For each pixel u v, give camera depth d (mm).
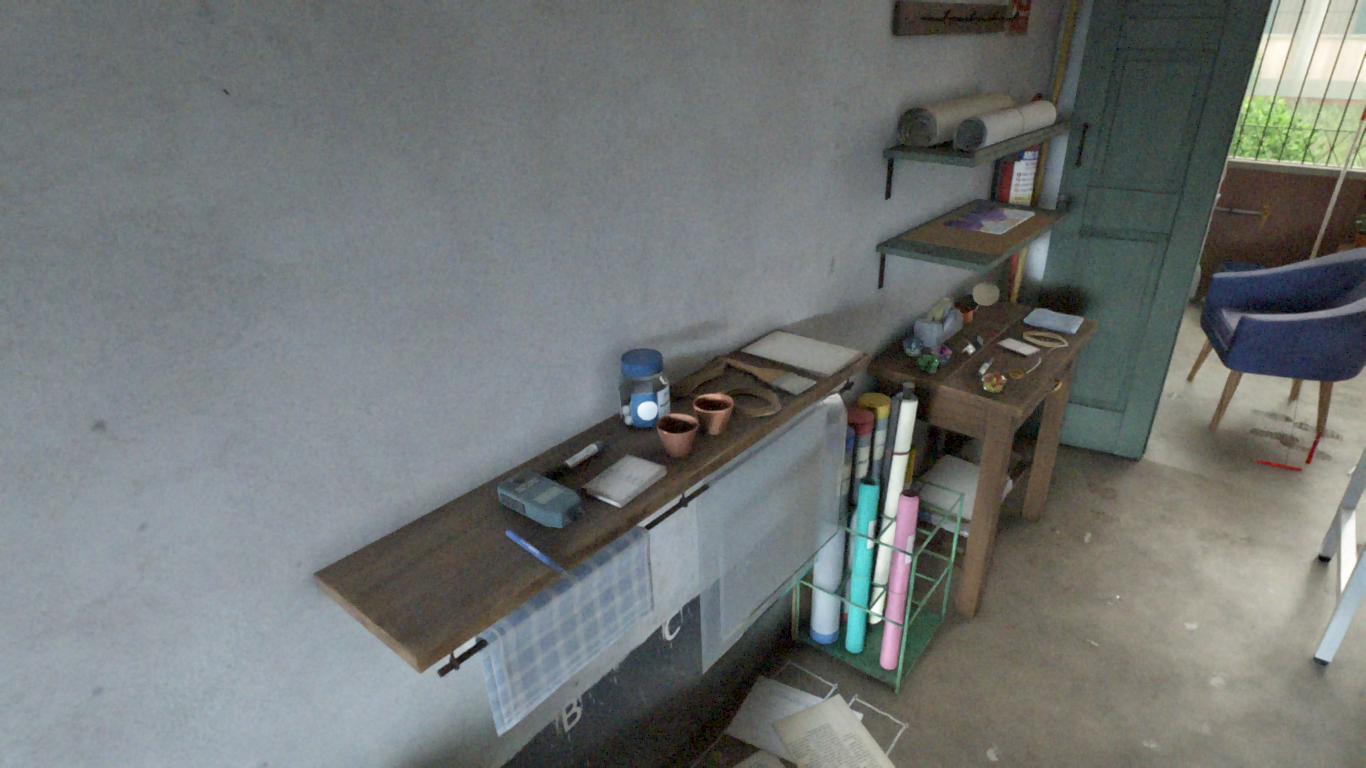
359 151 842
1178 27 2381
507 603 895
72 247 667
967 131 1851
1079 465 2986
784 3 1378
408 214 909
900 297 2165
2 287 639
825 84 1558
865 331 2038
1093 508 2724
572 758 1485
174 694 841
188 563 815
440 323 985
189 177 722
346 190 842
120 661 788
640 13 1112
